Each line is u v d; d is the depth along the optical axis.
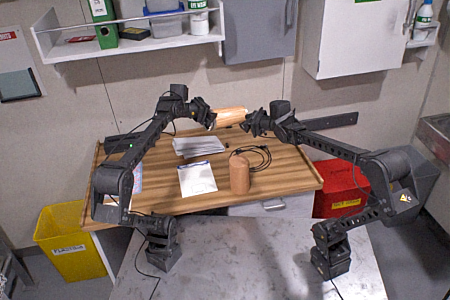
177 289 1.128
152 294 1.117
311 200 1.469
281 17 1.424
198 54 1.563
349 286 1.088
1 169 1.742
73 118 1.645
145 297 1.114
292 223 1.314
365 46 1.486
